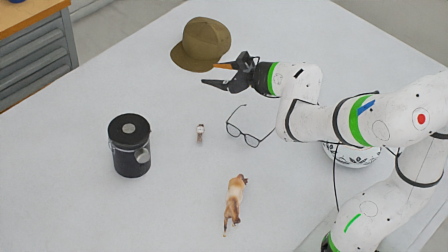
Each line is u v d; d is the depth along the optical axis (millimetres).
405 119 1192
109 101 2033
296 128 1543
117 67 2142
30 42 2386
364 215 1494
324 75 2190
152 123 1983
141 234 1711
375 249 1592
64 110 1993
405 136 1203
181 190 1818
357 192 1860
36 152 1873
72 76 2097
